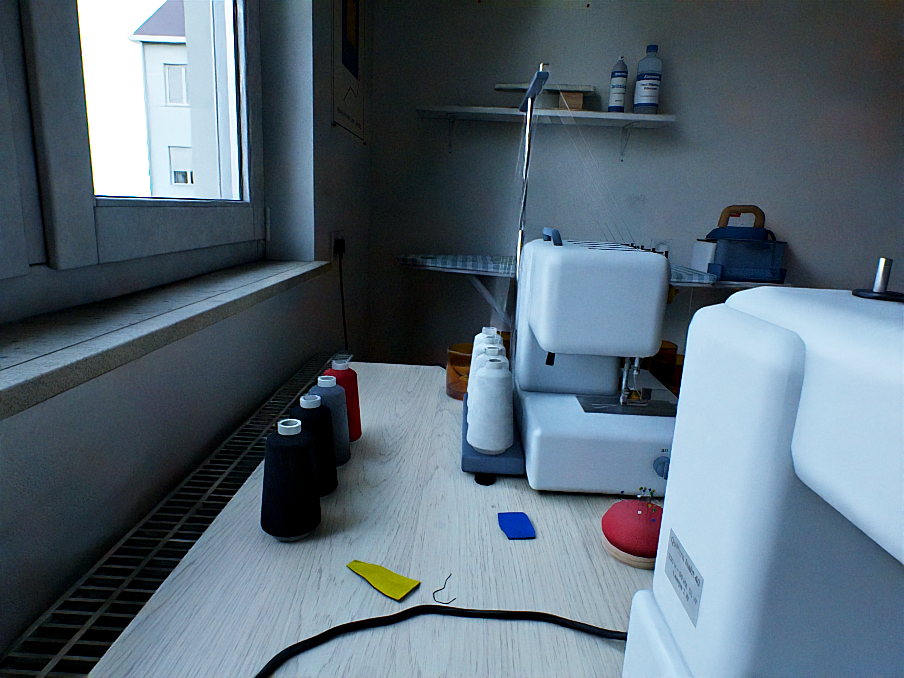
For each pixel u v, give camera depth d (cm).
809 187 221.0
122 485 67.1
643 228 226.1
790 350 24.5
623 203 224.2
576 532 60.2
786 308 27.1
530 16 210.3
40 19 64.2
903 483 18.5
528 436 70.0
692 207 223.8
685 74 213.2
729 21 208.9
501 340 88.8
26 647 47.6
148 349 63.8
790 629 26.8
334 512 61.8
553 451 65.7
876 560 25.9
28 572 52.9
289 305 127.7
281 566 52.3
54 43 66.6
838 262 227.0
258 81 129.7
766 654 27.1
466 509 63.7
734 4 207.6
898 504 18.7
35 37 63.9
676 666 31.8
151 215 88.8
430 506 64.0
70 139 70.0
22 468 51.5
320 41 141.9
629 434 65.5
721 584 27.9
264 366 113.5
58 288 71.8
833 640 26.8
